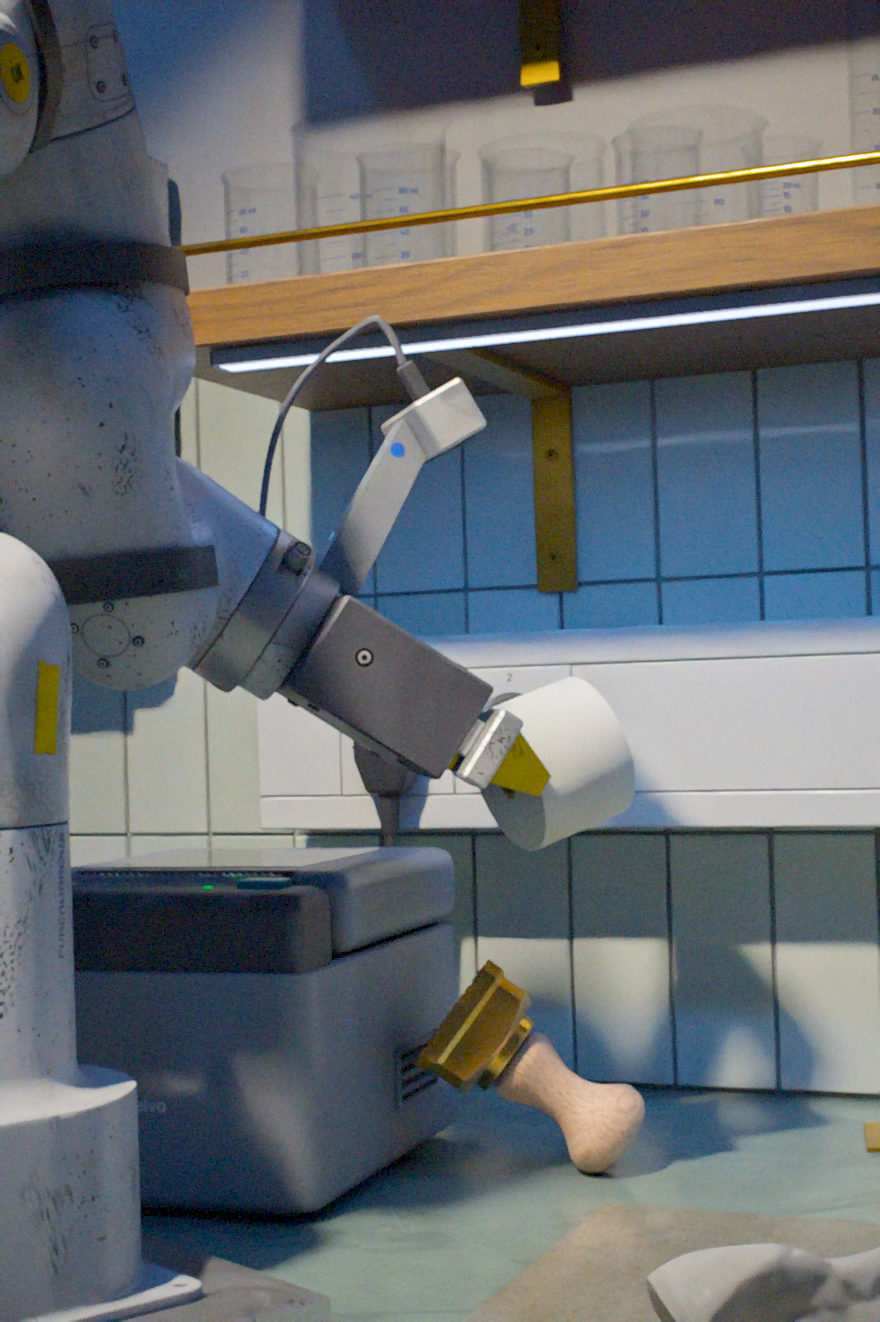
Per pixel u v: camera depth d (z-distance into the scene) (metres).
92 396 0.767
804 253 0.870
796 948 1.095
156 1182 0.868
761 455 1.104
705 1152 0.966
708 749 1.050
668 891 1.128
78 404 0.766
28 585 0.701
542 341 1.001
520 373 1.065
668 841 1.128
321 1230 0.842
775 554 1.101
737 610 1.110
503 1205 0.875
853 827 1.083
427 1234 0.830
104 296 0.782
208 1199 0.859
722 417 1.114
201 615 0.827
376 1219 0.857
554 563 1.143
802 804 1.029
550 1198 0.885
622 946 1.133
